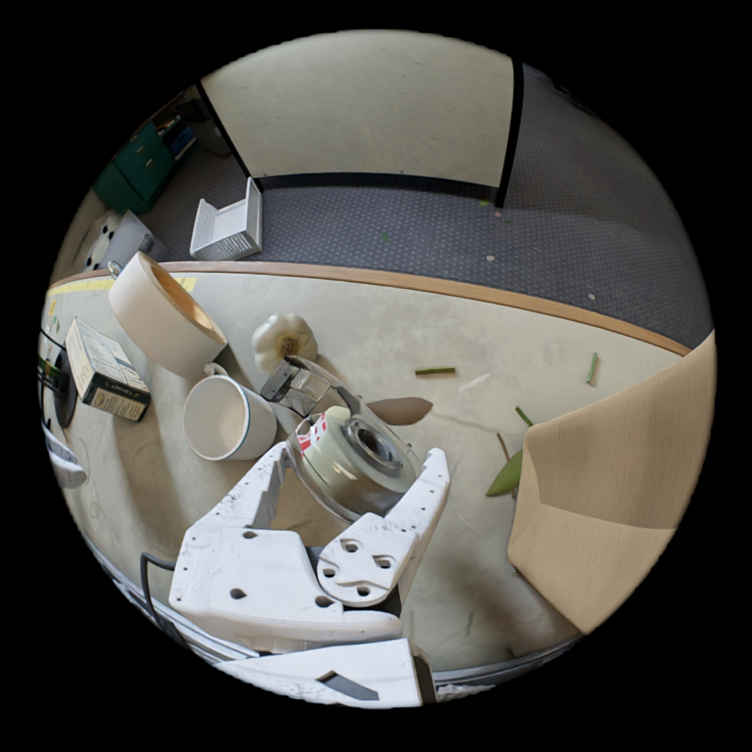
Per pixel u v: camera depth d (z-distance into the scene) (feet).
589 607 0.216
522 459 0.694
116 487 0.811
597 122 5.300
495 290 0.831
